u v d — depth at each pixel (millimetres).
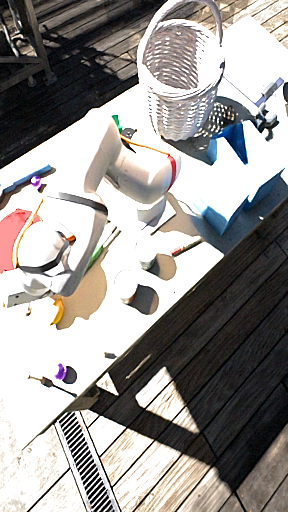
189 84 1177
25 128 2257
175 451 1465
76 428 1545
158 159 712
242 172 926
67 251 460
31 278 458
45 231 444
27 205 984
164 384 1582
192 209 994
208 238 953
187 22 1021
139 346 1655
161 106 957
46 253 434
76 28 2755
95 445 1466
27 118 2297
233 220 954
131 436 1485
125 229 958
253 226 975
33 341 814
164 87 891
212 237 955
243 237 959
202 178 896
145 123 1140
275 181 956
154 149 619
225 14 2892
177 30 1040
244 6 2952
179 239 949
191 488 1408
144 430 1497
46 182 1022
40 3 2884
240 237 958
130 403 1543
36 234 435
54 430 1486
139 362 1622
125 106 1172
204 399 1559
